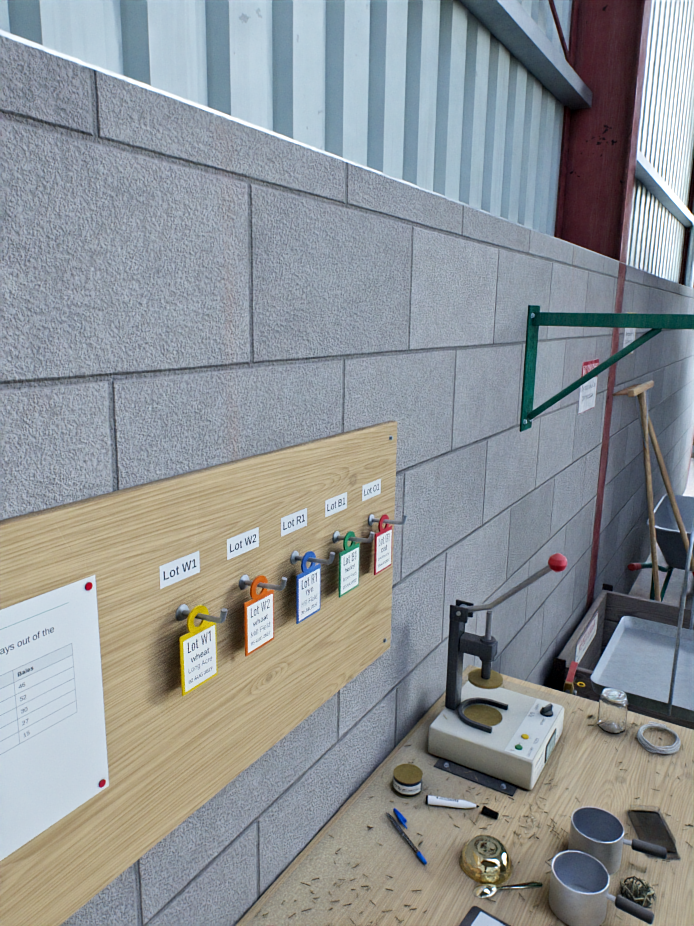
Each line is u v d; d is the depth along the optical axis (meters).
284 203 1.005
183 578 0.895
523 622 2.435
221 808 1.058
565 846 1.297
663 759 1.558
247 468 0.980
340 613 1.263
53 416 0.723
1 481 0.682
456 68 2.104
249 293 0.964
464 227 1.568
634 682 1.984
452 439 1.664
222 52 1.284
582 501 3.028
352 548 1.209
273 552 1.060
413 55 1.905
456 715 1.584
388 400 1.358
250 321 0.973
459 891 1.192
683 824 1.359
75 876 0.803
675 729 1.673
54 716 0.749
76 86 0.698
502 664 2.275
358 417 1.266
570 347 2.516
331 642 1.248
